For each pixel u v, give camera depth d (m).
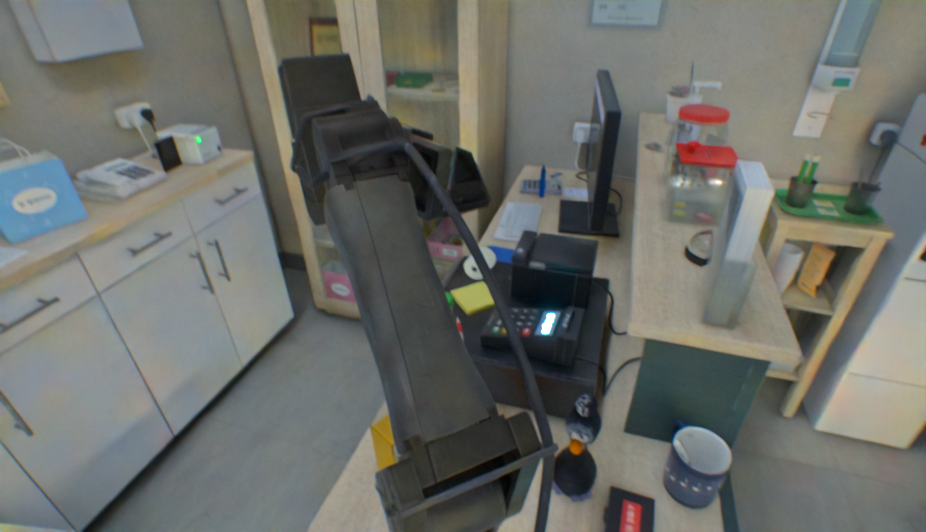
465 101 1.511
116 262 1.342
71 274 1.231
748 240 0.617
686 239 0.908
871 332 1.461
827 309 1.523
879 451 1.649
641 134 1.451
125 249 1.362
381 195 0.316
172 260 1.520
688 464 0.668
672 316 0.714
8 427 1.145
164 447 1.682
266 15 1.568
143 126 1.757
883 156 1.549
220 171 1.634
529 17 1.661
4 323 1.104
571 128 1.816
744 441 1.692
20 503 1.196
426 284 0.301
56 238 1.226
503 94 1.791
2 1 1.303
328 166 0.321
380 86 1.572
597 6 1.576
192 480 1.586
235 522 1.465
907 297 1.374
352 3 1.458
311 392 1.910
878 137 1.495
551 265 0.915
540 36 1.682
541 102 1.800
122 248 1.353
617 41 1.616
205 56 1.966
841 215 1.415
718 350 0.683
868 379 1.546
